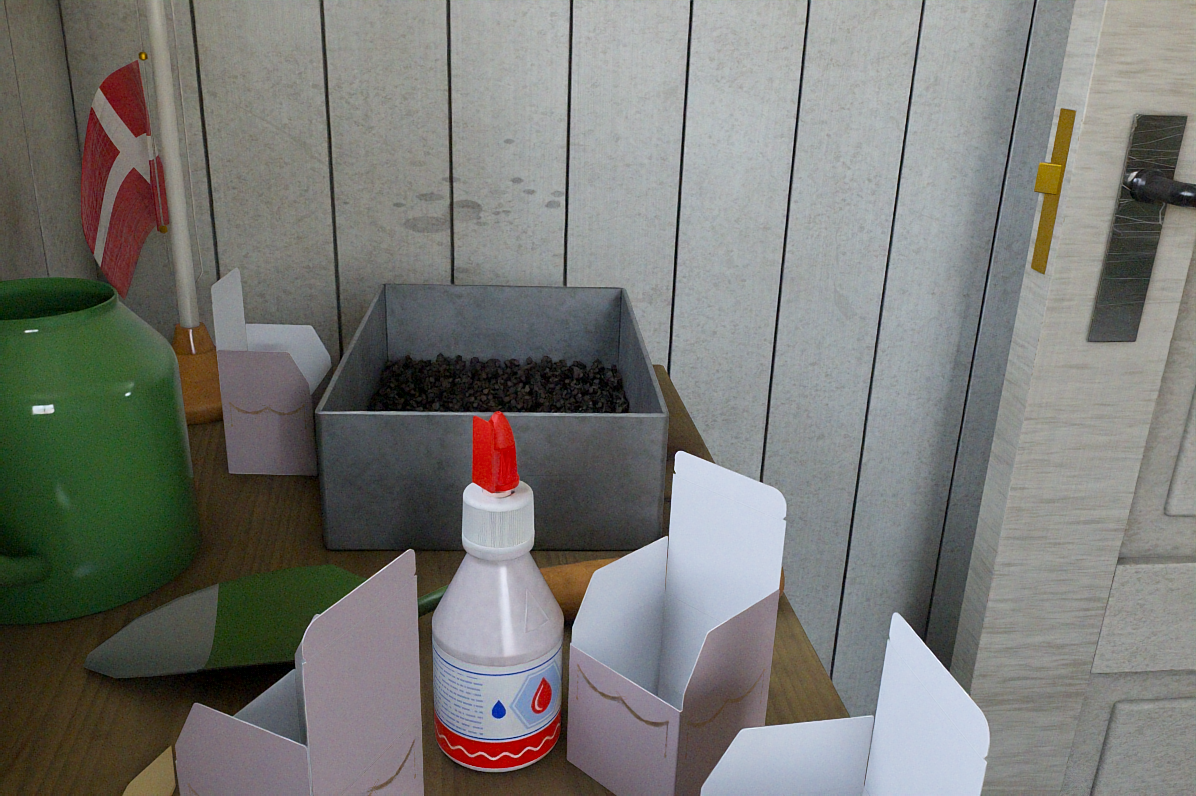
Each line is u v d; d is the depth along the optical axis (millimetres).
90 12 764
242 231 833
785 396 942
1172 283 785
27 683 409
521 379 704
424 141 825
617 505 515
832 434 962
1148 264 774
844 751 292
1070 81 745
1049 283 775
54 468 426
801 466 970
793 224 884
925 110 862
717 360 921
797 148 861
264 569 496
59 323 431
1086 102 727
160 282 840
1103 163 745
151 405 453
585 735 366
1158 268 779
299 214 834
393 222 845
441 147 828
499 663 351
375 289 863
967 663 909
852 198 882
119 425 439
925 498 998
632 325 648
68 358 428
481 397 663
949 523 1012
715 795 289
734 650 342
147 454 455
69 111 777
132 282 838
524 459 502
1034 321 796
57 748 375
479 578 353
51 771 364
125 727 387
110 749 375
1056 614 886
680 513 378
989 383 961
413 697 314
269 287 852
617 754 356
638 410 610
